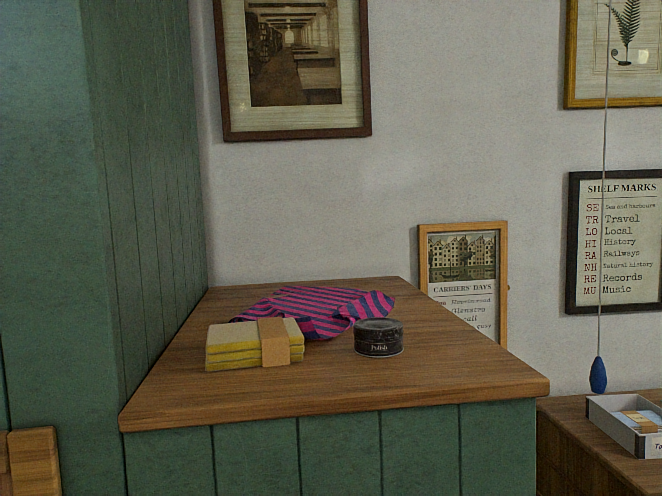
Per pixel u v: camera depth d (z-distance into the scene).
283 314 0.925
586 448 1.162
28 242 0.529
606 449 1.136
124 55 0.655
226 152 1.274
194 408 0.561
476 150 1.345
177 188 0.952
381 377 0.625
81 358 0.550
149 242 0.727
